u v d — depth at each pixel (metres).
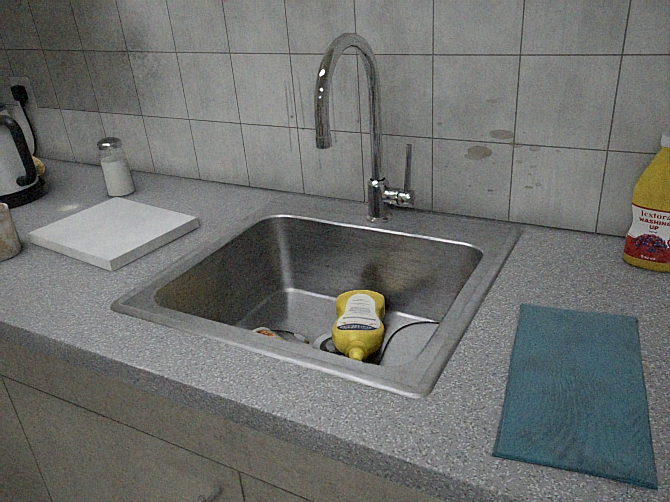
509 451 0.614
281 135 1.275
